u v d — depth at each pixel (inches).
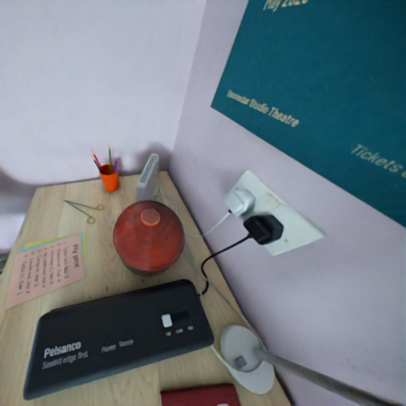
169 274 14.53
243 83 9.76
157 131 20.43
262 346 10.37
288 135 7.66
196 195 18.32
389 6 4.56
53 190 22.78
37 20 11.15
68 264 15.15
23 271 14.73
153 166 17.42
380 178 5.18
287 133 7.69
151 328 9.75
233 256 13.40
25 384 8.25
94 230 17.95
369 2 4.88
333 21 5.67
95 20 11.69
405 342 5.26
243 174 10.61
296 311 8.75
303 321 8.46
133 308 10.48
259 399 9.47
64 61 13.18
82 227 18.25
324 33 5.94
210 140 14.10
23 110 15.48
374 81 5.00
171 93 16.96
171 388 9.79
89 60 13.44
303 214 7.68
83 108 16.42
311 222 7.34
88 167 23.02
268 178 9.19
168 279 14.23
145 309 10.43
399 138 4.72
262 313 11.19
